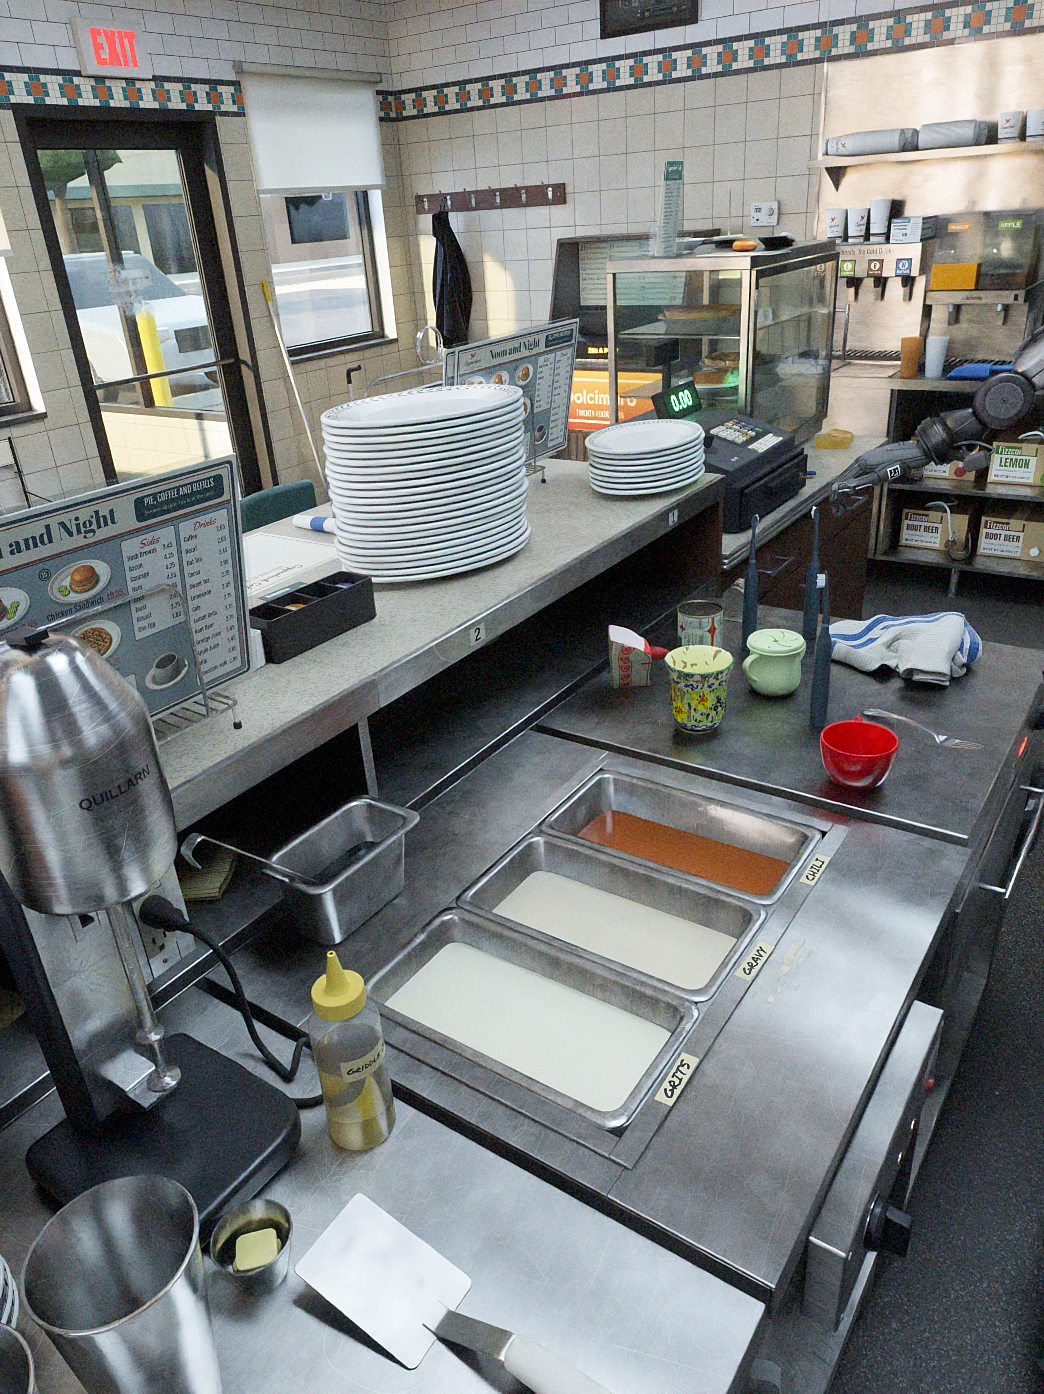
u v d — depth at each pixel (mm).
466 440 1456
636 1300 729
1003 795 1465
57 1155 832
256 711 1176
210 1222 776
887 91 4141
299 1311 738
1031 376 1200
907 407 4117
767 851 1277
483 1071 926
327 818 1158
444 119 5344
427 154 5488
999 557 4134
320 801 1358
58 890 648
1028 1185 1746
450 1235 785
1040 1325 1534
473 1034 1011
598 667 1738
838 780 1312
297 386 5145
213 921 1159
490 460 1497
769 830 1265
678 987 1004
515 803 1345
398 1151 858
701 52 4487
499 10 4935
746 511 2199
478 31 5040
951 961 1319
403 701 1649
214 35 4498
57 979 768
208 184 4714
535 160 5144
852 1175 837
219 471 1021
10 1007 1037
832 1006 976
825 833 1294
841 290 4364
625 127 4814
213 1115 859
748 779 1363
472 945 1131
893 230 4067
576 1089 940
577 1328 713
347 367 5591
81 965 784
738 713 1535
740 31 4363
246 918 1160
